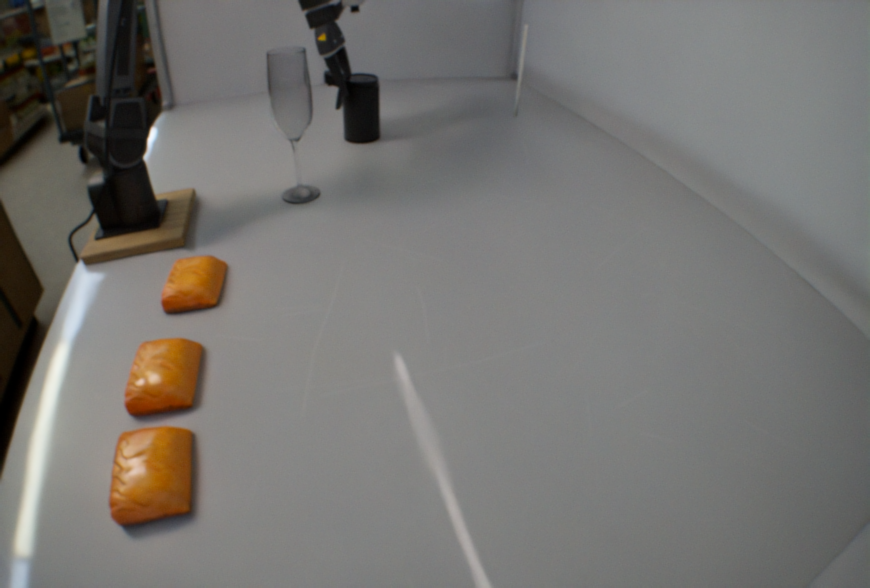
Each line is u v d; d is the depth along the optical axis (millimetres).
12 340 1100
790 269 581
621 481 330
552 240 596
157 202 581
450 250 566
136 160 503
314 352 426
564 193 706
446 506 314
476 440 360
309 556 278
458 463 343
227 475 320
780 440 353
